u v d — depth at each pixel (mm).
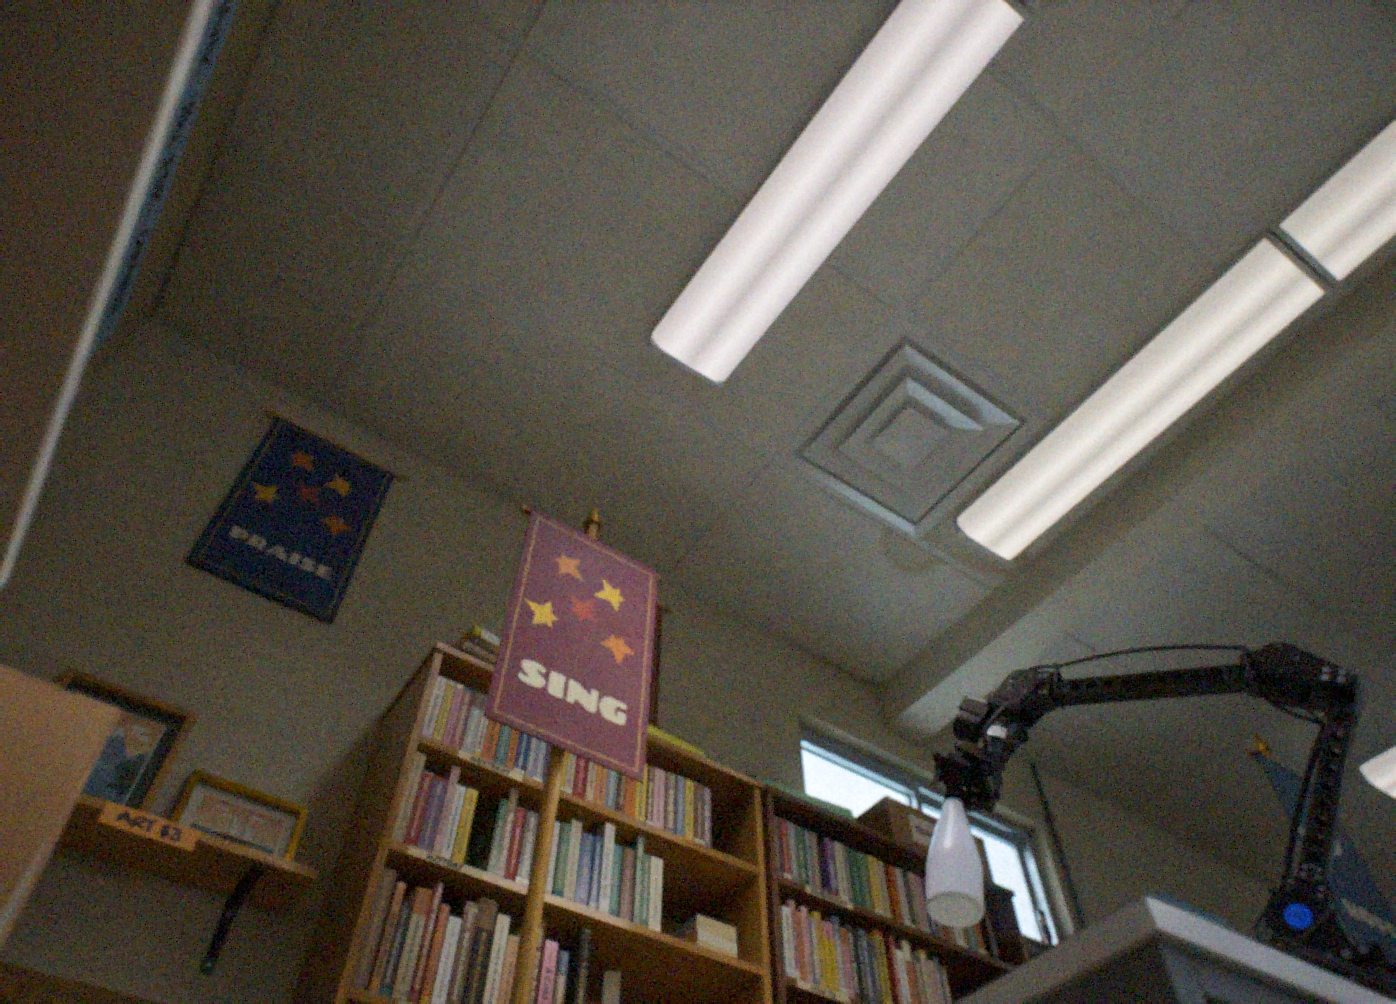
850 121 2305
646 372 2826
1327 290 2580
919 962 2422
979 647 3302
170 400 2557
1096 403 2833
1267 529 3220
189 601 2199
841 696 3508
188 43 418
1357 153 2426
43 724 611
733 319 2623
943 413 2919
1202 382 2762
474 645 2259
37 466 550
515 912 1913
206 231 2546
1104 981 856
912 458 3005
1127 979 838
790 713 3261
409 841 1821
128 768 1849
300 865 1794
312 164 2441
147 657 2052
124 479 2310
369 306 2693
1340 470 3071
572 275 2636
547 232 2560
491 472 3042
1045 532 3218
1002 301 2697
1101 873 3764
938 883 1407
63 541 2112
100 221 460
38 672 1898
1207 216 2549
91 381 2444
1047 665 1676
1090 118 2391
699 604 3365
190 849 1698
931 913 1415
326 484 2670
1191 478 2859
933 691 3415
